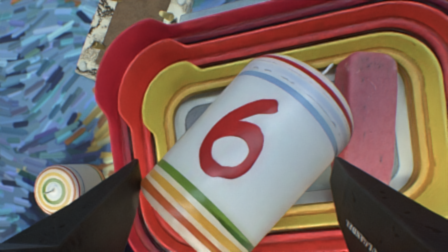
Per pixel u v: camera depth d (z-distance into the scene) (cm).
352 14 13.8
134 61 15.1
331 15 13.9
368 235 9.2
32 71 39.1
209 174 10.7
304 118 10.6
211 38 15.9
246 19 15.4
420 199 13.4
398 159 14.3
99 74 15.8
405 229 7.6
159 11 34.0
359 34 14.5
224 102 11.8
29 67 39.2
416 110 13.5
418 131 13.5
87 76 36.2
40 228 8.9
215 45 15.2
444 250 6.7
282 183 10.8
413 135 13.9
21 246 7.5
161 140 15.8
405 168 14.3
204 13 34.2
